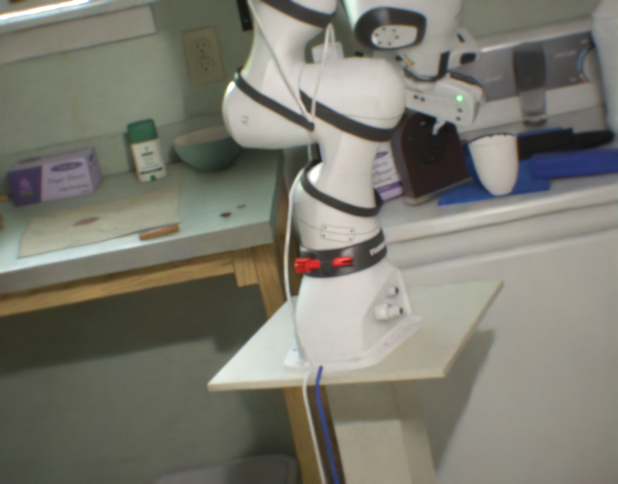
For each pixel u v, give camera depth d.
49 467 3.802
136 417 3.764
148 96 3.565
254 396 3.745
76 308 3.697
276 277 3.086
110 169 3.591
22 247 3.162
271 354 2.431
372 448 2.454
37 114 3.580
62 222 3.287
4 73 3.558
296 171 3.603
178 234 3.030
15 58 3.532
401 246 2.820
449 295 2.519
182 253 3.013
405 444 2.439
